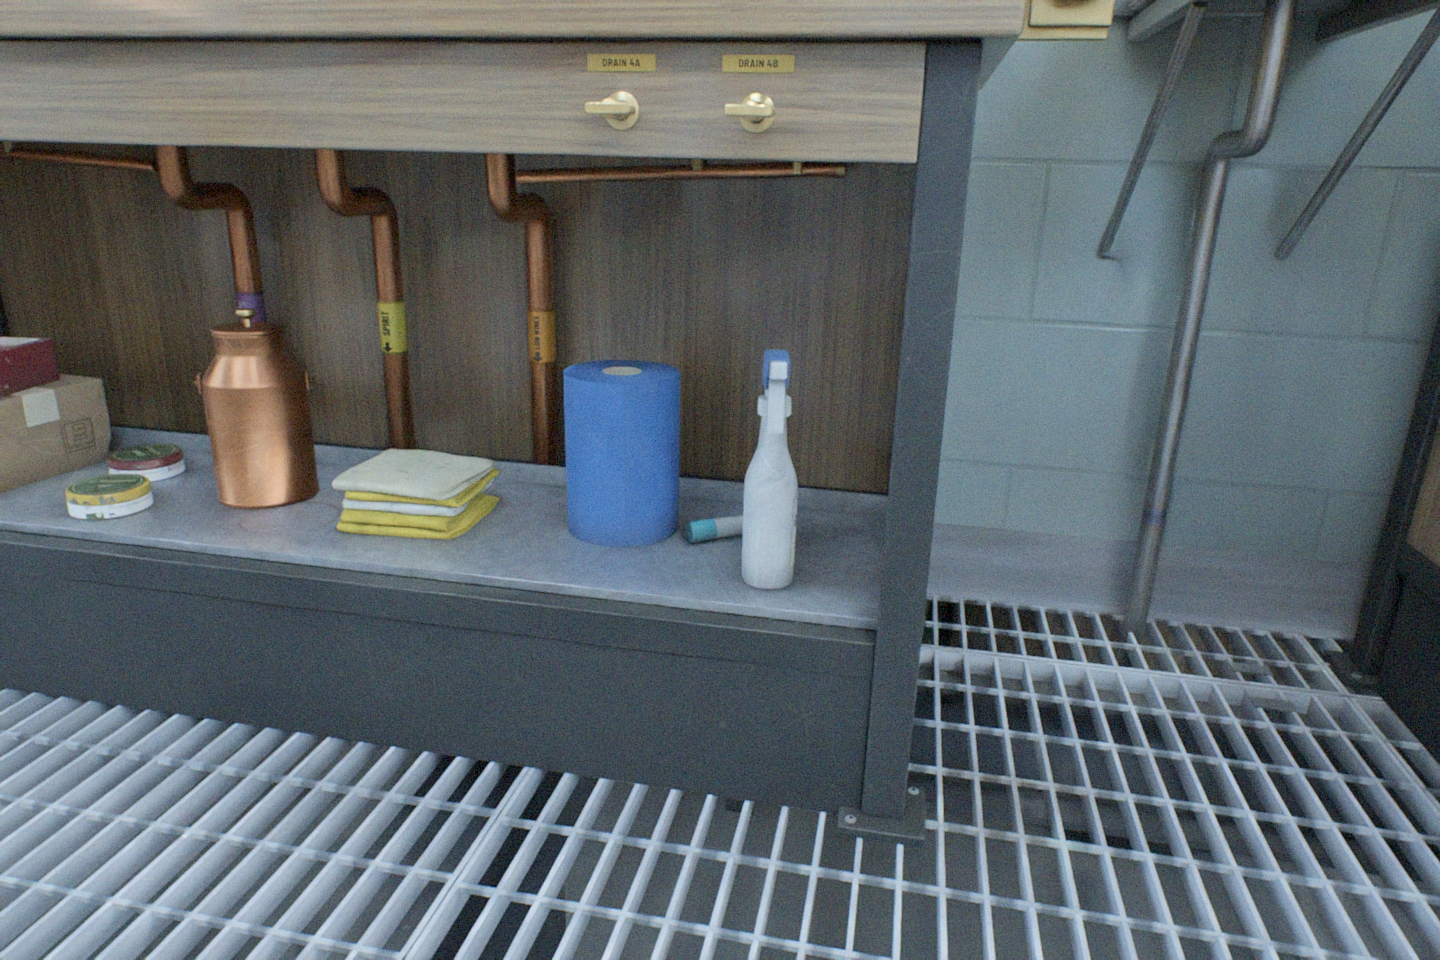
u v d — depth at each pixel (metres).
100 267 1.549
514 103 0.855
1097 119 1.317
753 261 1.333
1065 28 0.858
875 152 0.806
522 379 1.458
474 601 1.033
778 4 0.761
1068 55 1.301
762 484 1.005
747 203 1.310
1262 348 1.362
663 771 1.053
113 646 1.162
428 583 1.061
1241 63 1.263
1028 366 1.436
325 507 1.247
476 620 1.040
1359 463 1.382
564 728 1.063
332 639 1.091
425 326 1.464
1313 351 1.350
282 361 1.222
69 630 1.169
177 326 1.553
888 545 0.910
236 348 1.189
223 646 1.127
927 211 0.812
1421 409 1.228
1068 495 1.482
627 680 1.027
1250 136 1.106
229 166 1.450
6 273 1.589
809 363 1.360
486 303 1.432
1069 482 1.476
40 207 1.538
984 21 0.736
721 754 1.031
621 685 1.030
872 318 1.323
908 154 0.801
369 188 1.316
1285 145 1.281
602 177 1.163
